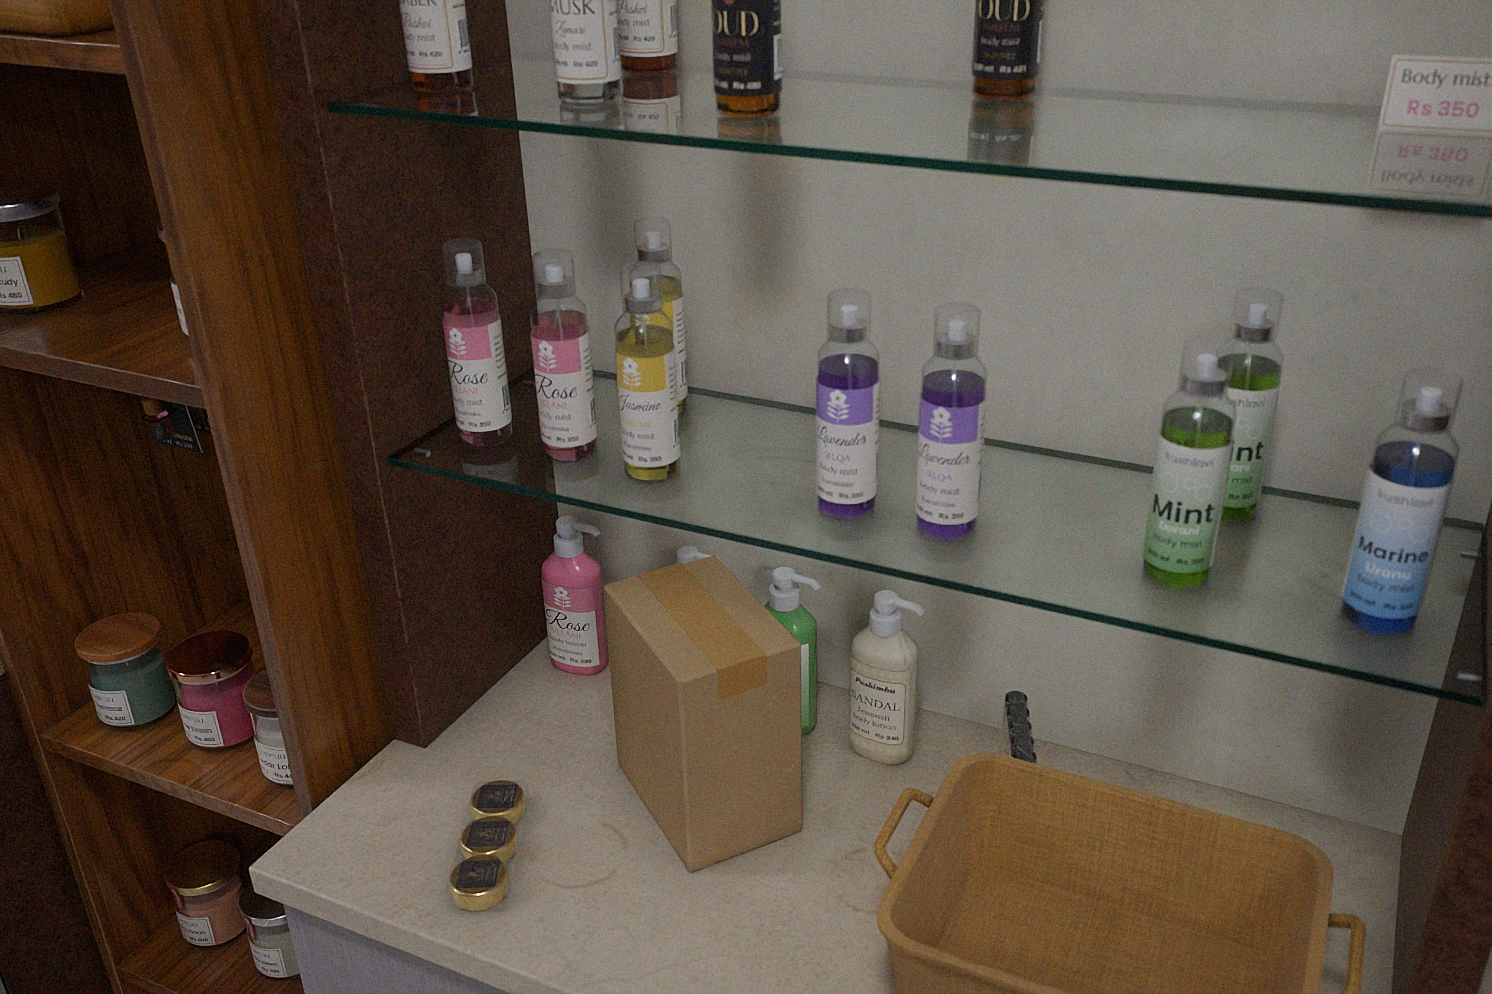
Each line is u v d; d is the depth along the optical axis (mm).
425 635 1252
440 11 999
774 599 1233
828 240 1150
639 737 1172
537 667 1405
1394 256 961
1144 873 1058
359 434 1137
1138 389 1086
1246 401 967
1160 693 1201
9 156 1271
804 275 1175
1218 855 1026
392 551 1185
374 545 1190
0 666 1391
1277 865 1007
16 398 1323
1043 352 1108
